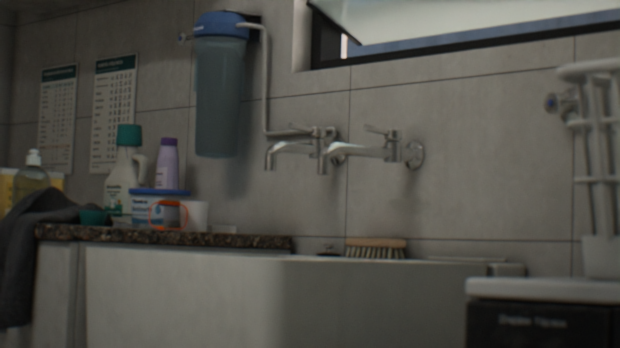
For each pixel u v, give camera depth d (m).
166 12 3.376
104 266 2.369
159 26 3.394
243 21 2.998
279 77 2.957
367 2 2.804
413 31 2.833
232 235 2.727
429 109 2.557
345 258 2.541
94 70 3.636
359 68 2.741
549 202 2.280
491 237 2.378
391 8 2.784
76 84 3.699
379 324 2.090
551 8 2.520
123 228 2.580
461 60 2.506
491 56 2.444
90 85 3.643
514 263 2.305
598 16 9.520
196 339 2.116
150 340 2.226
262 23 3.036
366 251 2.603
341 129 2.760
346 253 2.597
